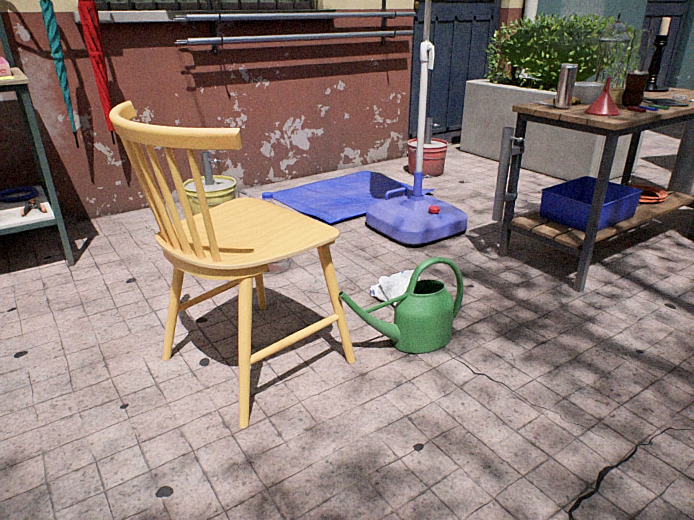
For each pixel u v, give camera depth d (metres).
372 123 3.543
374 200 2.930
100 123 2.589
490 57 3.682
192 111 2.825
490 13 3.891
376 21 3.270
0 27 2.173
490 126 3.665
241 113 2.987
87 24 2.240
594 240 1.919
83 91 2.496
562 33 3.242
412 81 3.697
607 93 1.817
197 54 2.731
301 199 2.971
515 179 2.131
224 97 2.897
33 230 2.593
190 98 2.793
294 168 3.322
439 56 3.763
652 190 2.459
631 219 2.187
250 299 1.302
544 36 3.302
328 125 3.349
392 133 3.674
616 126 1.696
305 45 3.058
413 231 2.341
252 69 2.929
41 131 2.457
